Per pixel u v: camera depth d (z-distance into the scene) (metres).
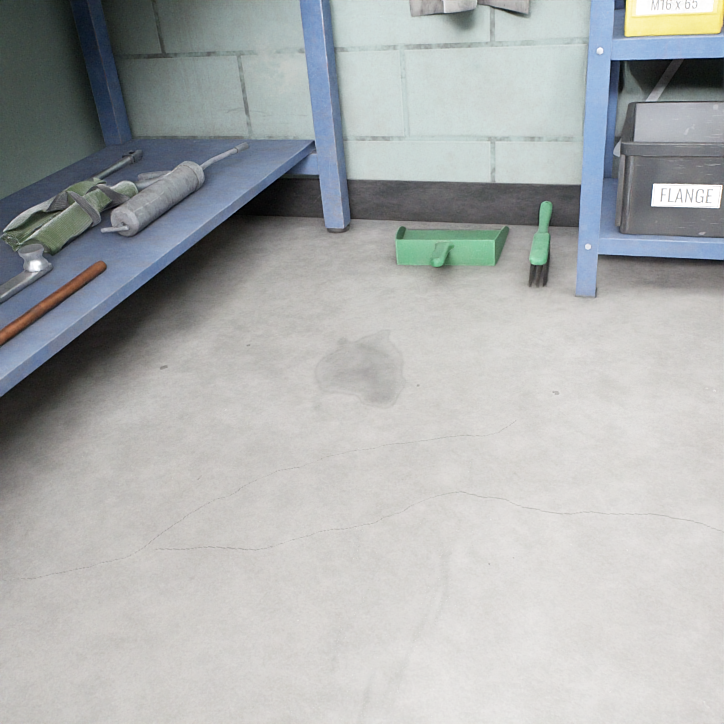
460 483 1.081
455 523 1.014
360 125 1.874
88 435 1.259
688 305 1.460
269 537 1.021
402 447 1.162
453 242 1.676
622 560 0.935
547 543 0.970
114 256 1.334
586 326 1.425
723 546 0.941
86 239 1.417
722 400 1.194
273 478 1.125
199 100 1.974
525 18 1.646
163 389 1.362
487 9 1.660
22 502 1.127
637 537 0.965
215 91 1.949
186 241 1.385
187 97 1.981
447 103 1.784
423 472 1.108
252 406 1.291
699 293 1.496
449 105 1.785
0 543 1.056
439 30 1.711
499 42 1.685
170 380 1.386
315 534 1.019
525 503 1.035
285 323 1.536
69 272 1.290
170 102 2.003
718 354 1.306
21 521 1.091
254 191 1.608
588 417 1.186
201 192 1.595
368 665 0.839
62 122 1.919
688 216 1.410
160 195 1.459
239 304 1.627
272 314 1.574
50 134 1.885
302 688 0.821
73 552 1.028
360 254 1.799
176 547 1.020
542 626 0.863
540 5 1.624
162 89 1.992
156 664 0.863
